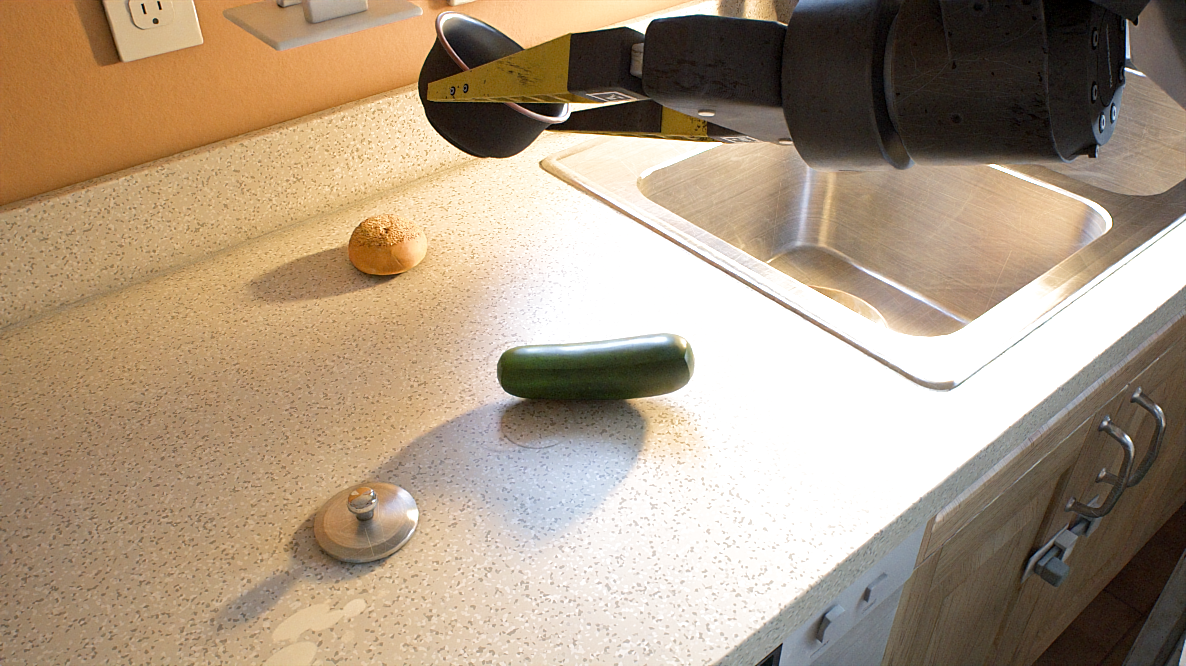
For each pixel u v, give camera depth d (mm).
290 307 840
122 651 563
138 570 610
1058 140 269
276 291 860
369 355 786
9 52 741
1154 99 1249
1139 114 1269
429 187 1014
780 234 1249
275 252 913
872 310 1048
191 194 868
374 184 991
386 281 872
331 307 840
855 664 821
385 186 1001
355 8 714
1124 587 1719
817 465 683
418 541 628
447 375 765
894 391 747
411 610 585
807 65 297
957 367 764
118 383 759
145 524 641
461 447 698
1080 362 775
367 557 611
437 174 1033
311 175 938
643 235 935
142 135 835
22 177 788
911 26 279
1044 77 258
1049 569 1125
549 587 598
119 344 799
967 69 269
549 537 631
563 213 970
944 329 1128
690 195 1101
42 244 804
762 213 1205
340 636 570
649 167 1044
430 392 748
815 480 671
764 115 322
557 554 619
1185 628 842
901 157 310
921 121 284
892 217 1174
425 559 617
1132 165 1298
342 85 937
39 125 779
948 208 1110
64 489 667
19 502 657
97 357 785
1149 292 854
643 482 670
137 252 860
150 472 680
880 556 656
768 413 727
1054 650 1615
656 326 816
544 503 655
